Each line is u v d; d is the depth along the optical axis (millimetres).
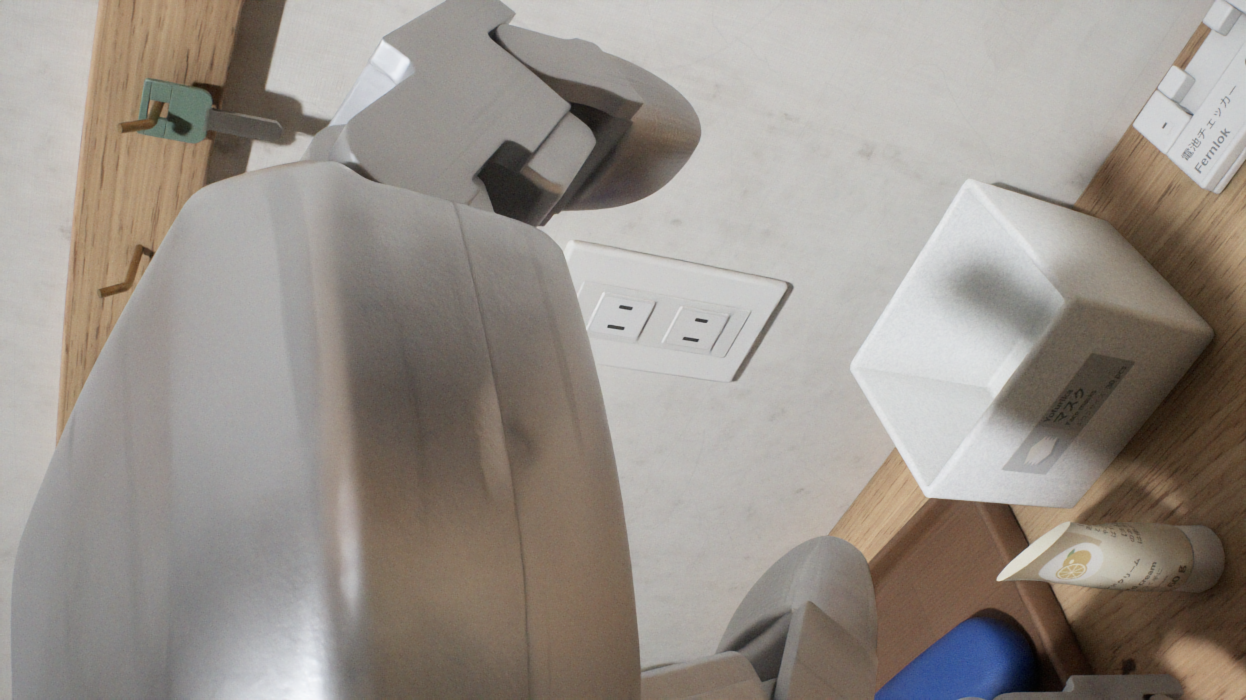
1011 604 540
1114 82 497
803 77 455
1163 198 493
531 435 84
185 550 74
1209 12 458
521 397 86
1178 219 483
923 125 488
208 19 360
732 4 423
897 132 488
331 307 79
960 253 507
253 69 391
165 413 82
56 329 447
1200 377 462
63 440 108
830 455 645
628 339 527
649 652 754
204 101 364
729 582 715
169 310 87
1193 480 458
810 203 505
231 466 75
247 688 67
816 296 548
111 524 87
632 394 565
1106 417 473
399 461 74
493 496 78
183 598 72
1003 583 547
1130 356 448
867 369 542
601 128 154
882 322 525
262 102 402
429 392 79
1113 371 451
